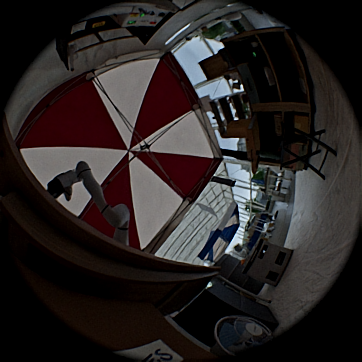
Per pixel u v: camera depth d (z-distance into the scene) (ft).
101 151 5.580
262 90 3.256
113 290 0.577
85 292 0.373
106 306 0.240
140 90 5.367
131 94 5.055
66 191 0.942
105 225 4.971
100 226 4.717
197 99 6.403
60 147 3.298
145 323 0.250
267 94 3.175
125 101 5.049
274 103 2.116
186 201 8.164
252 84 2.146
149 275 0.684
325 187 0.986
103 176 5.425
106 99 4.119
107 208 1.300
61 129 2.922
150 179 7.640
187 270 1.339
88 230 0.486
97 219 4.659
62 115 2.632
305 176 2.654
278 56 1.221
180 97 6.630
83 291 0.362
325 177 1.024
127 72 3.938
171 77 5.672
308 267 0.573
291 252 1.774
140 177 7.471
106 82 3.500
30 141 1.587
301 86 1.105
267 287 1.801
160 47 3.398
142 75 4.726
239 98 3.886
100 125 4.685
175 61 4.521
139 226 6.892
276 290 1.118
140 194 7.250
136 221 6.902
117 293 0.603
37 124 1.637
